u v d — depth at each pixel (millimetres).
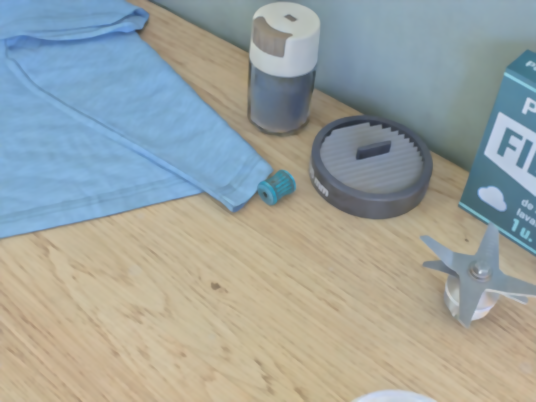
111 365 512
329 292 566
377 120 667
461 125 653
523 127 541
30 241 581
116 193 618
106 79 714
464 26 592
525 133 543
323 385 512
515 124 545
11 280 554
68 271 564
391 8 629
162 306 548
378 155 648
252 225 606
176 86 699
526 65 527
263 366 519
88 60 728
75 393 495
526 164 557
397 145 658
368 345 536
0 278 555
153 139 660
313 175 633
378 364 525
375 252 595
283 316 549
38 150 646
